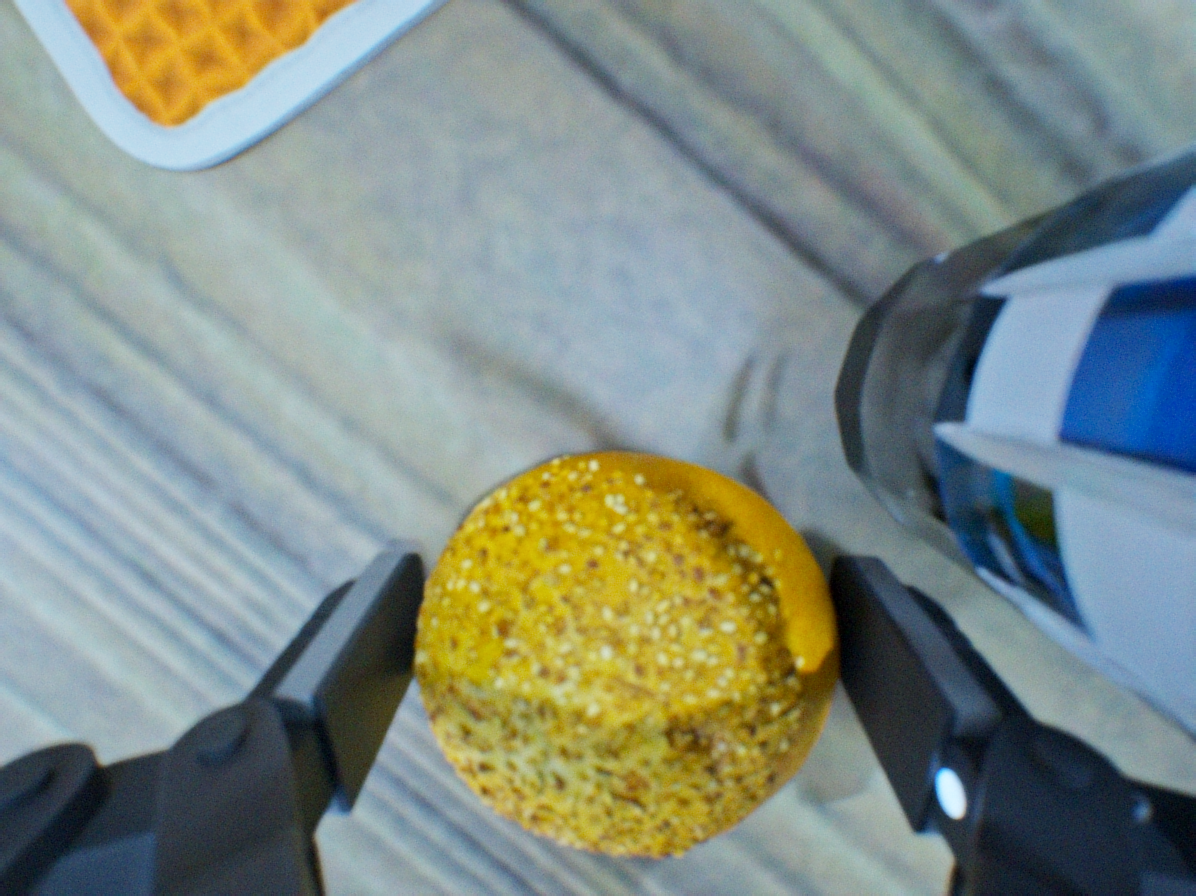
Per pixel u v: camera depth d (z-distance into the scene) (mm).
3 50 106
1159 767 115
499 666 82
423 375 111
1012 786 58
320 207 108
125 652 124
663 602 80
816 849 122
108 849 59
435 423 113
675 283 106
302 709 73
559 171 104
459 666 86
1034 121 99
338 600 97
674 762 81
